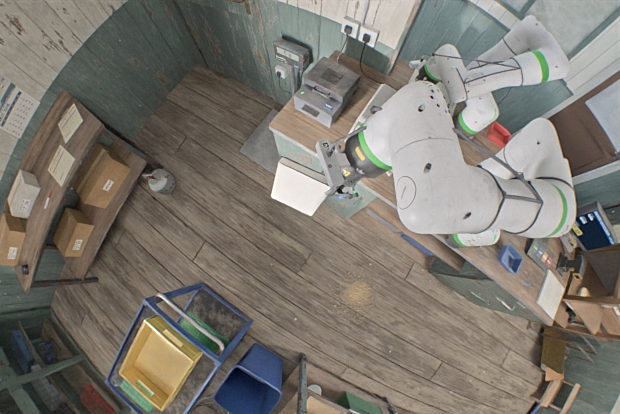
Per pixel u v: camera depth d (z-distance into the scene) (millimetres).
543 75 495
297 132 1022
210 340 1558
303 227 1876
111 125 1656
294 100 971
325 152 418
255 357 1459
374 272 1824
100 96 1384
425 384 1655
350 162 421
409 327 1748
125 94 1608
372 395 1643
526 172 422
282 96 1916
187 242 1839
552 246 950
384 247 1858
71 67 991
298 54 1160
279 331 1736
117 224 1851
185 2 1250
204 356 943
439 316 1762
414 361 1696
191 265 1809
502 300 1119
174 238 1842
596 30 511
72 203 1620
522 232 319
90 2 779
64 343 1513
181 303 1753
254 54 1546
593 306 896
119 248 1814
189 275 1794
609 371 831
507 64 561
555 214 296
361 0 760
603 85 780
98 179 1428
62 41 792
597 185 1414
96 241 1601
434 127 263
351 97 1027
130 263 1795
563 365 1577
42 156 1066
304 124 1029
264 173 1946
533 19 458
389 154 350
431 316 1763
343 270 1824
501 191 257
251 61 1652
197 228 1860
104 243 1817
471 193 246
